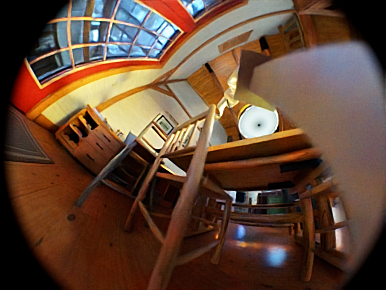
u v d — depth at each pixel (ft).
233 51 4.458
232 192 6.047
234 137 20.444
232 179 2.755
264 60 0.380
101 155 1.471
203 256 0.689
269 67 0.256
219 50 4.041
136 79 2.648
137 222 1.034
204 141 0.884
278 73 0.199
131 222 0.727
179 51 2.557
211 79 8.984
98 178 0.629
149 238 0.751
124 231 0.547
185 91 8.544
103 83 1.080
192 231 1.481
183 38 1.608
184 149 1.082
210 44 2.835
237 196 16.373
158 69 3.254
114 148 1.911
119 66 1.110
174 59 3.156
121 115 2.905
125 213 1.050
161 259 0.196
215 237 1.627
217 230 2.323
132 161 3.313
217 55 5.171
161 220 1.831
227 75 7.988
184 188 0.594
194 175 0.665
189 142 1.173
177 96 7.206
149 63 2.214
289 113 0.194
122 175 2.692
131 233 0.611
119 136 2.337
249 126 4.450
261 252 0.630
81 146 0.812
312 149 0.596
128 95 3.043
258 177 2.137
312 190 0.374
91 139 1.141
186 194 0.555
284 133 0.891
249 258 0.543
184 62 4.213
